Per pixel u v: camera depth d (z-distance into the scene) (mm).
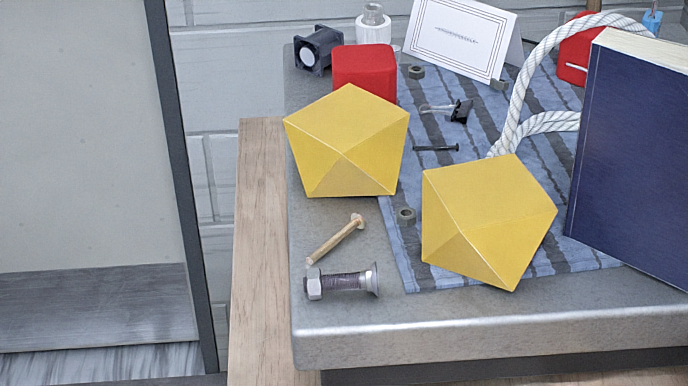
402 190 827
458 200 717
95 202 1828
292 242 781
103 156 1765
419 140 889
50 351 2063
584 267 742
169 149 1654
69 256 1905
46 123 1714
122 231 1876
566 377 800
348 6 1513
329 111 828
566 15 1551
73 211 1838
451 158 865
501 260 707
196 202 1728
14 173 1775
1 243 1873
